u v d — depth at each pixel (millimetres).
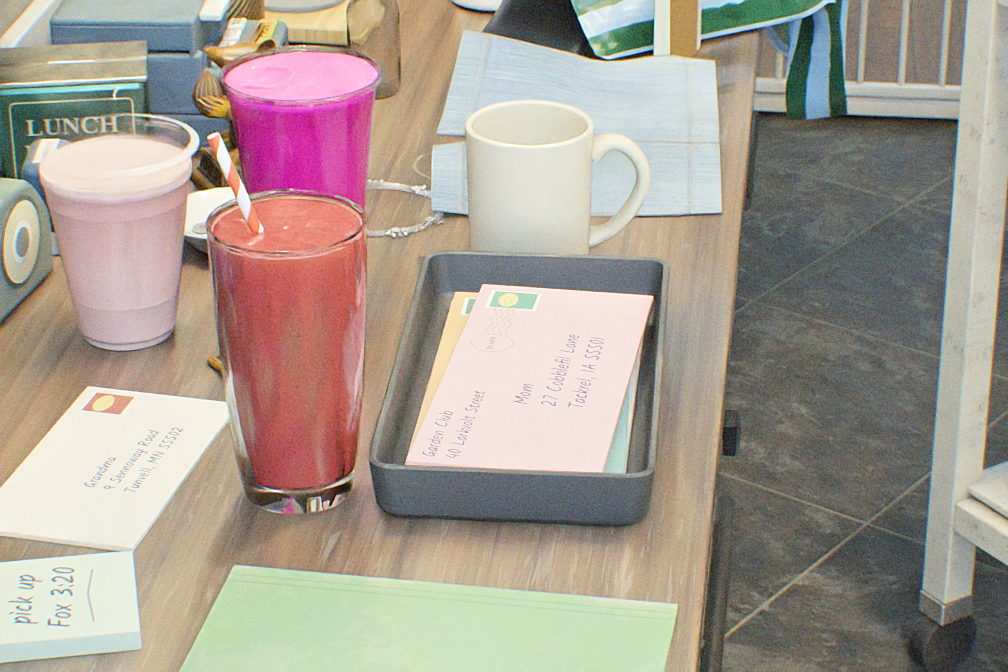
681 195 1729
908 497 2897
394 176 1769
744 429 3045
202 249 1646
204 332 1549
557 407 1413
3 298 1551
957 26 4339
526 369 1454
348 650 1227
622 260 1561
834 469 2956
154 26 1766
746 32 2033
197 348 1530
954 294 2395
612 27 1978
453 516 1340
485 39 1908
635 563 1306
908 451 2994
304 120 1495
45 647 1226
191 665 1216
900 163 3790
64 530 1332
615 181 1751
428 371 1492
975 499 2477
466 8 2088
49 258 1610
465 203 1712
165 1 1800
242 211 1299
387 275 1622
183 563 1308
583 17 1979
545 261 1565
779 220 3602
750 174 2036
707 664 1368
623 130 1835
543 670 1211
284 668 1213
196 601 1275
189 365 1510
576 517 1333
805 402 3106
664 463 1400
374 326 1556
